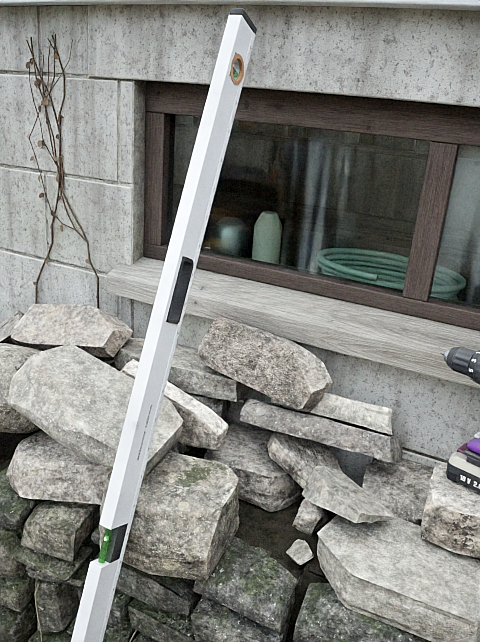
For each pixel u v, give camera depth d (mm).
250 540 1083
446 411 1116
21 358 1188
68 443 1029
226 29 913
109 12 1165
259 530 1113
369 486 1097
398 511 1050
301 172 3362
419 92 957
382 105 1035
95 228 1364
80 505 1126
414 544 943
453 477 957
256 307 1191
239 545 1066
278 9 1015
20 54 1303
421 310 1122
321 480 999
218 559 1005
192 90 1191
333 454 1198
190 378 1221
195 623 987
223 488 1014
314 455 1170
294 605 1009
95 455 1015
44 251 1462
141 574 1052
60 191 1370
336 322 1134
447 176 1025
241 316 1204
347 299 1184
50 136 1336
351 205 3291
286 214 3075
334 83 1014
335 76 1009
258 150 3437
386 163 3132
